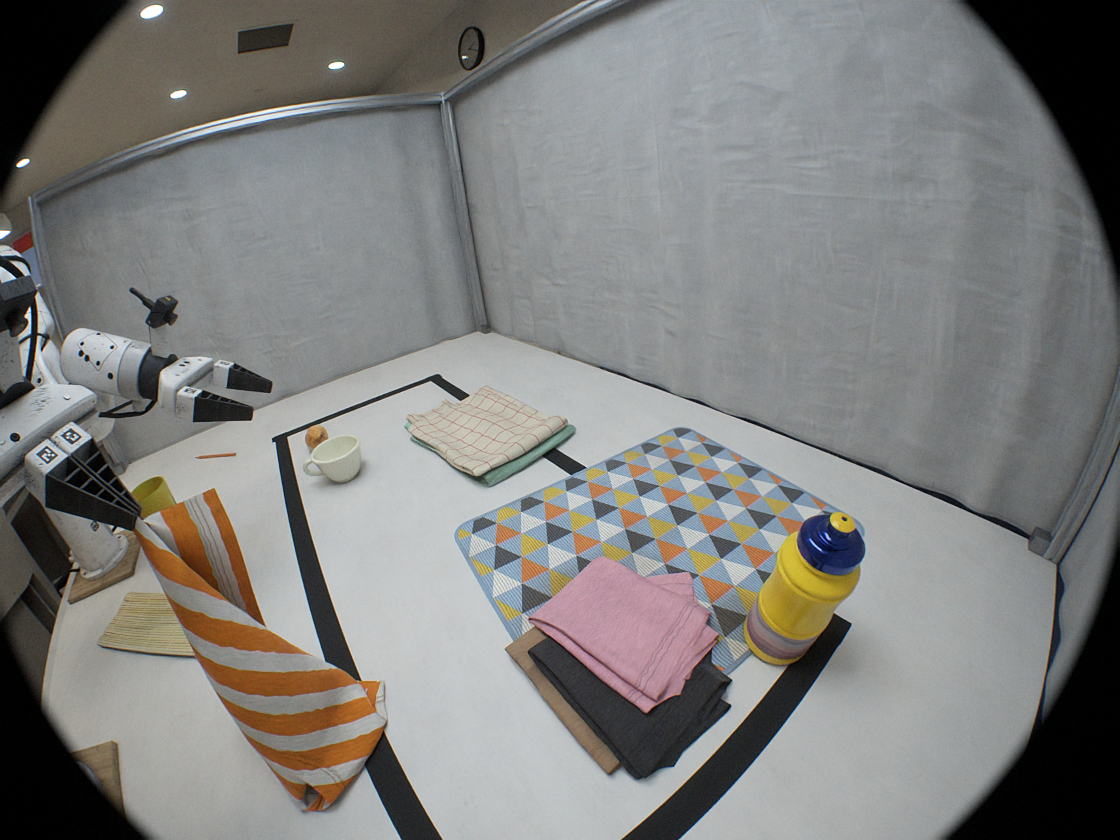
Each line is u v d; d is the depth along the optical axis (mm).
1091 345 240
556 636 385
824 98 417
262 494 705
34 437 151
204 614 223
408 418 872
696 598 428
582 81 730
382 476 725
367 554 551
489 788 276
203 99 2080
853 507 506
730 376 744
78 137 1462
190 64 1518
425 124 1121
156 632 401
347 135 1003
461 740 318
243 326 1012
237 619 247
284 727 247
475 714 342
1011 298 328
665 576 462
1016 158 252
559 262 1029
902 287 449
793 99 452
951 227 360
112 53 925
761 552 470
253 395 1080
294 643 417
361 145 1039
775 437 687
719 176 603
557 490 635
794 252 560
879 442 551
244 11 1265
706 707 311
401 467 745
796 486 564
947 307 402
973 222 333
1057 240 243
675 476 629
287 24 1578
